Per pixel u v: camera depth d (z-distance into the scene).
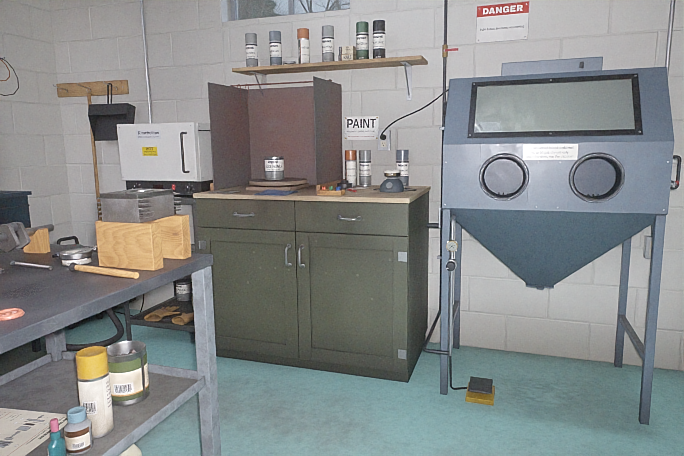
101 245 1.270
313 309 2.469
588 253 2.141
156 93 3.247
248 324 2.602
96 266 1.282
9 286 1.115
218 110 2.719
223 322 2.649
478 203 2.134
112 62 3.317
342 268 2.387
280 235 2.456
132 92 3.304
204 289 1.377
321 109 2.545
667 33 2.330
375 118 2.815
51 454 1.066
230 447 1.947
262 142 3.026
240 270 2.567
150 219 1.256
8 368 2.674
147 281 1.151
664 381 2.422
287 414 2.173
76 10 3.344
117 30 3.267
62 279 1.165
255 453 1.907
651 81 2.008
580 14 2.427
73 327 3.221
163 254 1.358
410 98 2.734
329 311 2.443
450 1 2.602
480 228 2.205
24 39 3.247
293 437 2.005
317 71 2.877
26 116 3.276
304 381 2.467
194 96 3.162
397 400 2.275
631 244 2.508
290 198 2.395
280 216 2.440
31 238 1.450
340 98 2.815
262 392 2.367
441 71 2.669
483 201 2.126
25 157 3.279
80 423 1.117
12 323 0.884
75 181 3.568
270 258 2.502
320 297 2.447
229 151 2.838
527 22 2.502
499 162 2.631
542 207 2.056
